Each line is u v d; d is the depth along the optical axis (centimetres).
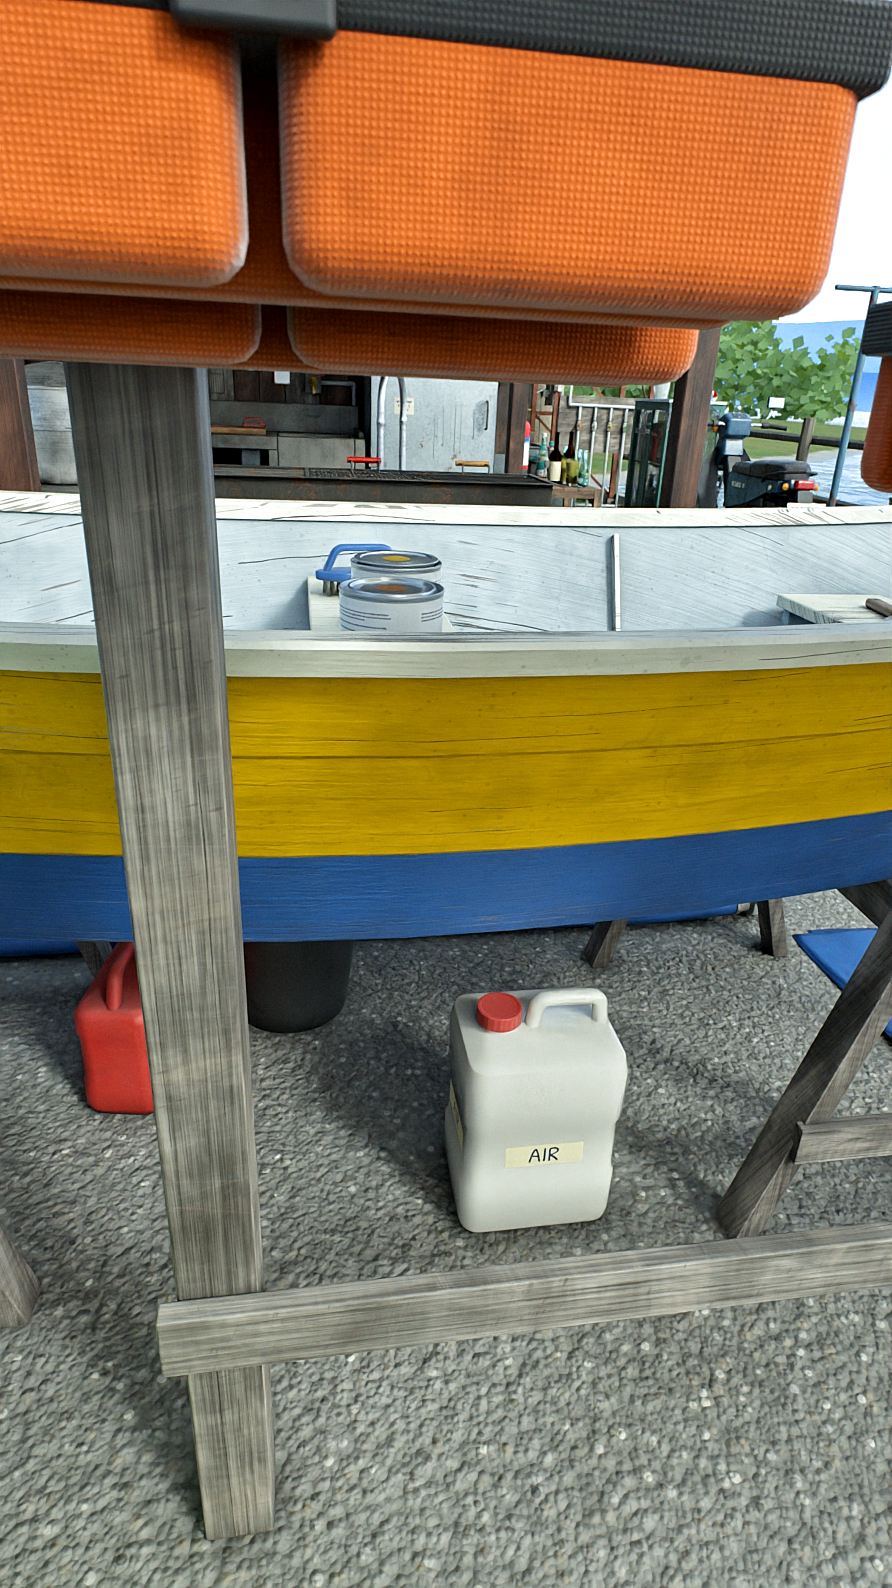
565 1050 120.2
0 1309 111.5
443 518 159.4
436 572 103.4
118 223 25.4
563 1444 103.1
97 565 52.3
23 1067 155.4
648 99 26.3
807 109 27.0
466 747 84.3
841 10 26.0
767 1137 126.9
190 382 49.2
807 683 86.9
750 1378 111.1
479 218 26.7
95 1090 143.7
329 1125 146.2
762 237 28.2
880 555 162.2
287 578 155.7
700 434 277.9
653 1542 94.7
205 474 52.3
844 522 161.9
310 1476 99.0
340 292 28.4
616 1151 143.7
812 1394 109.6
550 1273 81.7
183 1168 72.0
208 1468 88.0
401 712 80.0
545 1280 81.2
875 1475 101.5
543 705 81.9
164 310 35.1
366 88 25.1
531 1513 96.6
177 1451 100.8
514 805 91.9
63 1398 105.4
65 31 23.6
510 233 27.0
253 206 29.4
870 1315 119.5
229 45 24.8
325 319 36.1
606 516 161.7
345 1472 99.5
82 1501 95.9
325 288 28.0
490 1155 122.3
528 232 27.1
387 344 36.9
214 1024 66.8
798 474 557.4
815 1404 108.5
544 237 27.2
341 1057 161.1
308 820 89.6
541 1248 126.7
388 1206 132.2
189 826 59.9
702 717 87.1
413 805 89.5
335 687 77.2
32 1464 98.9
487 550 160.7
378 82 25.1
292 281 30.6
